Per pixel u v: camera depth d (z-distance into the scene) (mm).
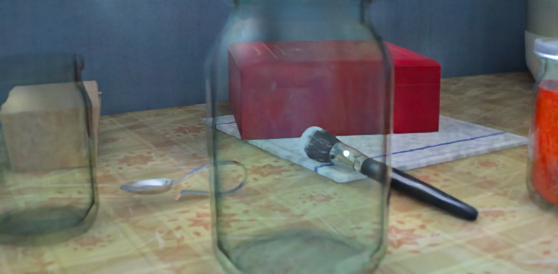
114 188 567
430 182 573
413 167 612
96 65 857
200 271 411
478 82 1060
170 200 537
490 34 1162
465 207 483
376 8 1038
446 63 1127
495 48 1175
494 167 612
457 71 1142
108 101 875
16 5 792
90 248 444
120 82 877
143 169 620
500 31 1173
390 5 1049
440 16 1101
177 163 638
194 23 907
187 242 455
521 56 1211
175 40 900
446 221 485
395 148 663
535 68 985
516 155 650
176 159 651
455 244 444
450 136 706
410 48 1085
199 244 452
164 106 913
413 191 519
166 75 905
